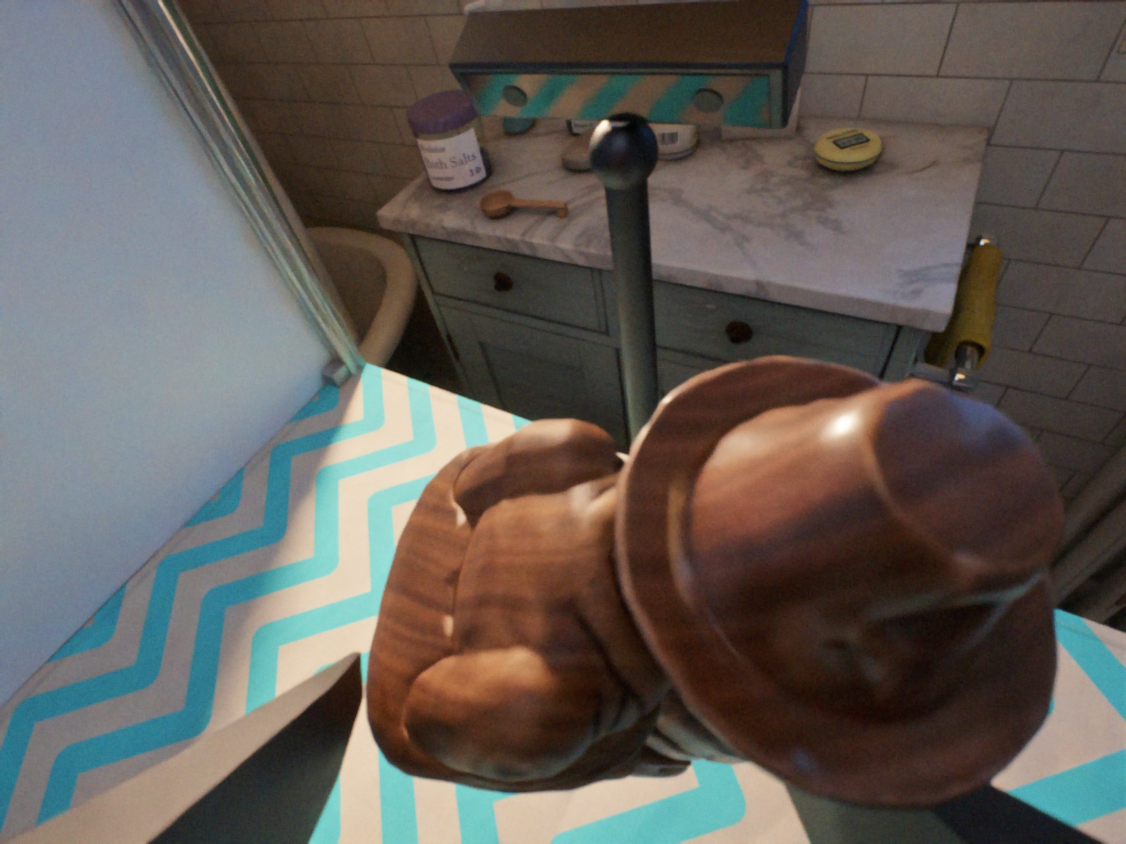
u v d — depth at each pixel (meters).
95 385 0.419
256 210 0.462
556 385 0.946
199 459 0.504
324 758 0.099
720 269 0.606
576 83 0.205
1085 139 0.661
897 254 0.575
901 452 0.053
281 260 0.497
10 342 0.370
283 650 0.419
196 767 0.077
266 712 0.092
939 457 0.053
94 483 0.437
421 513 0.132
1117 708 0.313
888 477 0.051
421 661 0.110
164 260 0.434
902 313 0.537
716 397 0.080
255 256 0.493
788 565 0.058
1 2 0.322
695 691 0.061
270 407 0.550
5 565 0.403
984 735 0.063
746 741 0.059
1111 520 0.803
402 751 0.105
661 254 0.640
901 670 0.057
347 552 0.463
